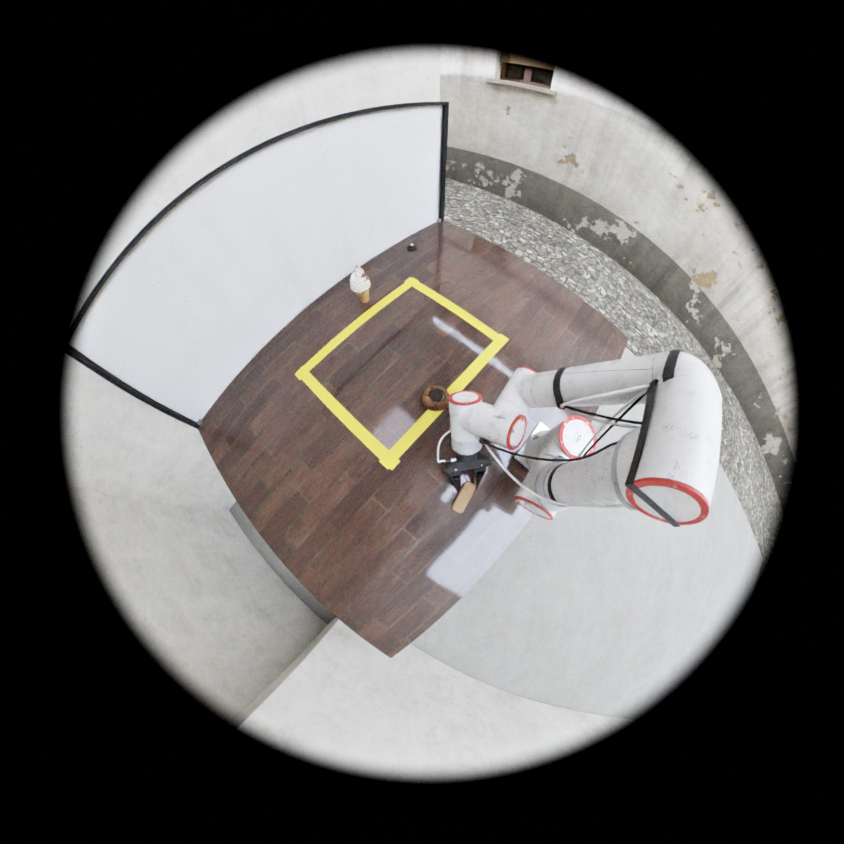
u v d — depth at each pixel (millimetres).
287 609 1089
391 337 935
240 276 636
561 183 1985
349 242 911
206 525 1089
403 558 702
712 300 1494
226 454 789
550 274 2150
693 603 1064
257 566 1228
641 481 198
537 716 730
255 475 770
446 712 633
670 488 169
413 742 363
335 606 640
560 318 980
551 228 2467
